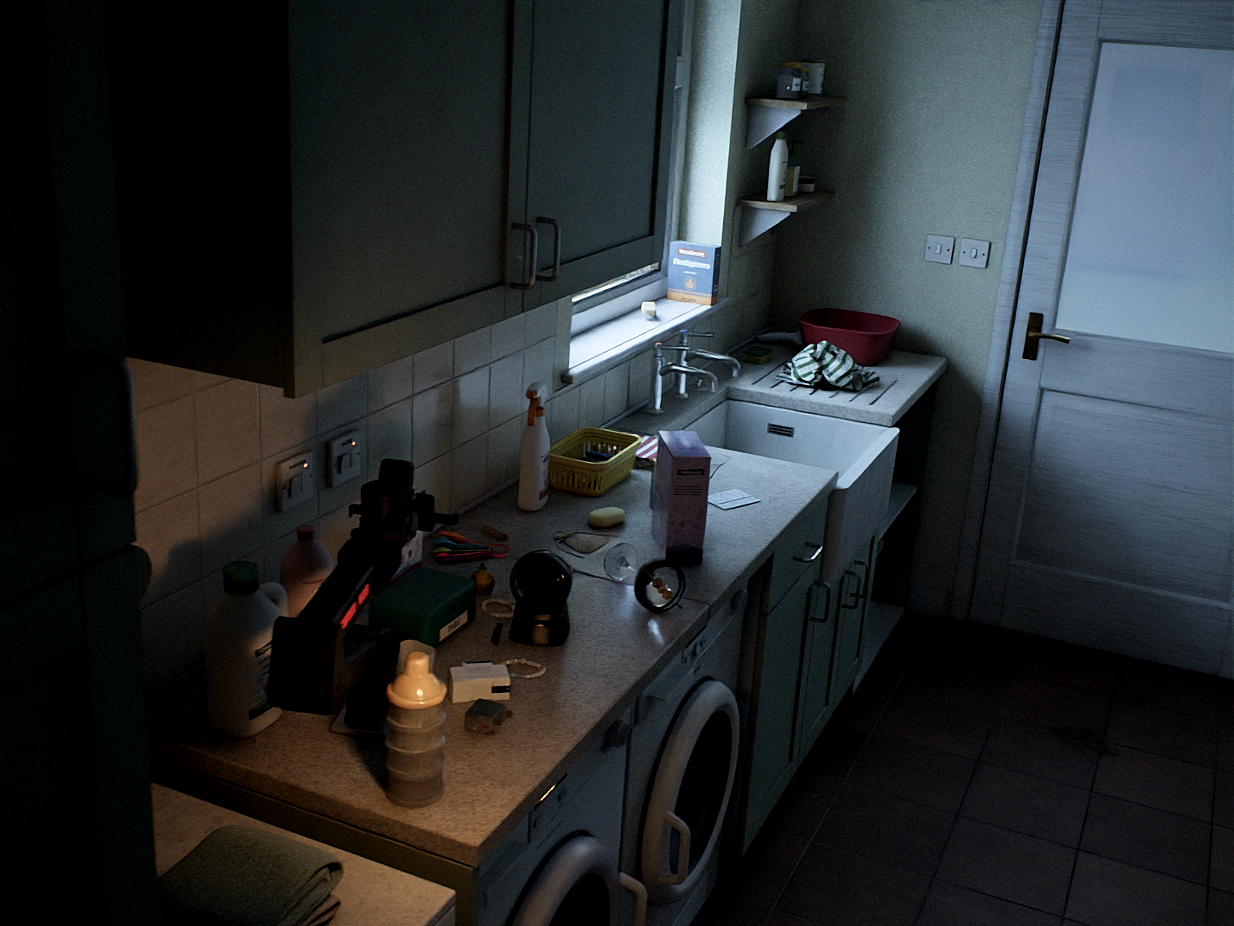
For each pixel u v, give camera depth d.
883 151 4.282
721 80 3.881
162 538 1.995
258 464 2.171
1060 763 3.745
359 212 1.769
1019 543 4.451
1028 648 4.422
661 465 2.672
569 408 3.229
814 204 4.156
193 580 2.077
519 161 2.123
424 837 1.768
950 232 4.261
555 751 1.957
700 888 2.980
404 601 2.232
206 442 2.045
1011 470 4.385
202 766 1.913
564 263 2.345
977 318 4.298
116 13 1.656
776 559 2.863
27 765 1.008
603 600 2.456
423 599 2.243
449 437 2.724
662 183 2.674
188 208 1.690
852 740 3.802
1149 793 3.623
